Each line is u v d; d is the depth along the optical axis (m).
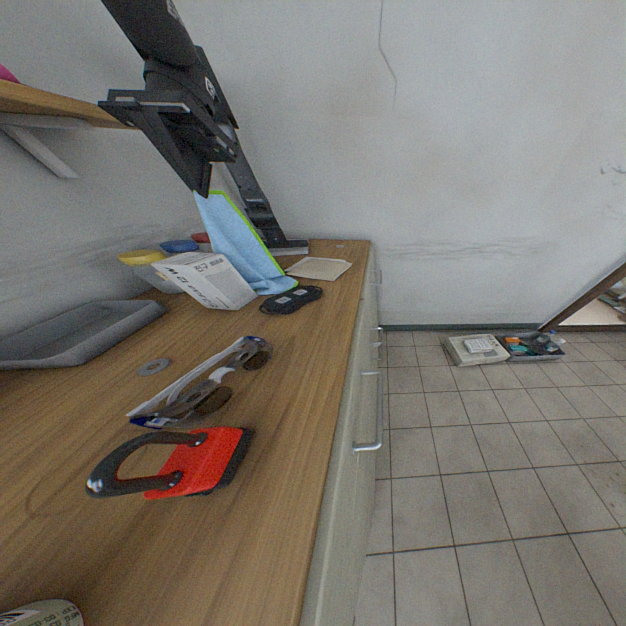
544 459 0.769
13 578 0.111
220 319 0.314
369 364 0.492
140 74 0.379
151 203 0.393
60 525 0.128
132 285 0.361
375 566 0.540
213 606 0.106
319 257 0.575
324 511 0.144
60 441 0.167
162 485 0.109
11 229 0.245
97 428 0.176
